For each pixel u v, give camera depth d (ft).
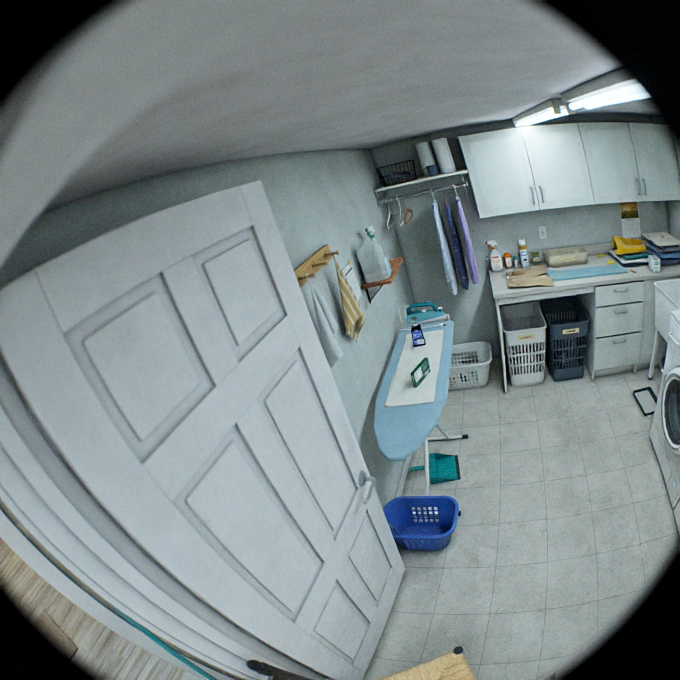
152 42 0.220
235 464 2.575
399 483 7.599
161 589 1.855
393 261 7.593
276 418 3.084
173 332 2.211
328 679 3.354
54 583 2.200
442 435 8.869
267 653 2.566
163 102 1.143
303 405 3.473
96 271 1.704
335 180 6.379
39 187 0.496
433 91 2.606
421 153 8.244
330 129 3.675
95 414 1.636
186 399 2.280
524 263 8.920
